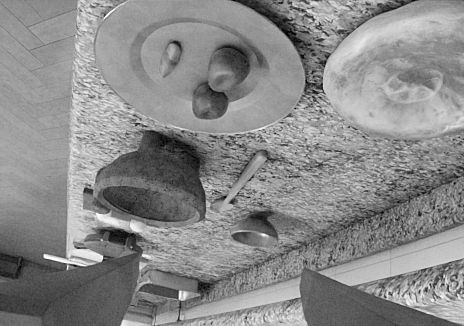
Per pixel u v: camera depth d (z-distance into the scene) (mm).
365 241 884
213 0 403
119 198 763
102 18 474
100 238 1275
